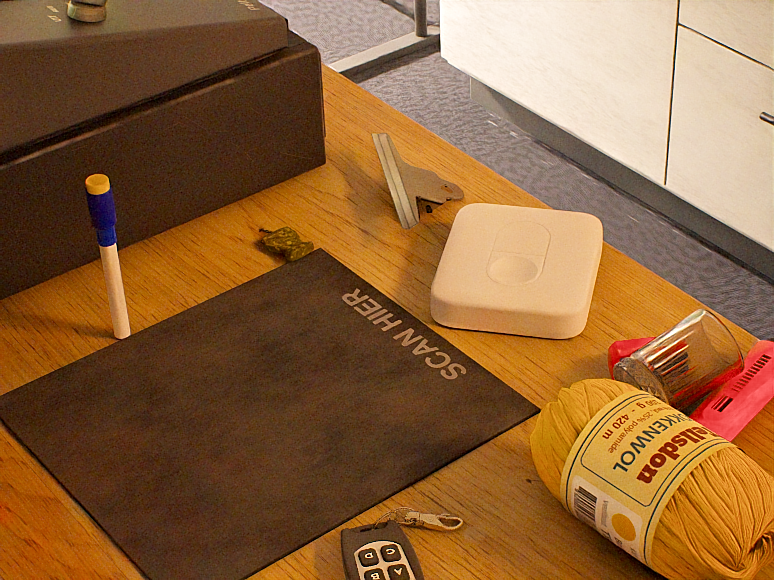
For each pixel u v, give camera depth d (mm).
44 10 1105
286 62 1172
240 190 1202
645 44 2617
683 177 2667
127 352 1070
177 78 1133
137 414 1020
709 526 841
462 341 1072
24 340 1089
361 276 1135
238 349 1069
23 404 1031
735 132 2526
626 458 871
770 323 2573
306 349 1066
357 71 3263
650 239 2769
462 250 1114
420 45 3335
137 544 928
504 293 1073
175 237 1181
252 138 1186
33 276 1123
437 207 1201
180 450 991
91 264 1157
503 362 1053
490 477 967
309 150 1225
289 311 1100
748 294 2636
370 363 1052
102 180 1016
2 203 1080
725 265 2702
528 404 1014
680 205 2783
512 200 1205
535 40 2847
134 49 1100
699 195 2652
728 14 2441
